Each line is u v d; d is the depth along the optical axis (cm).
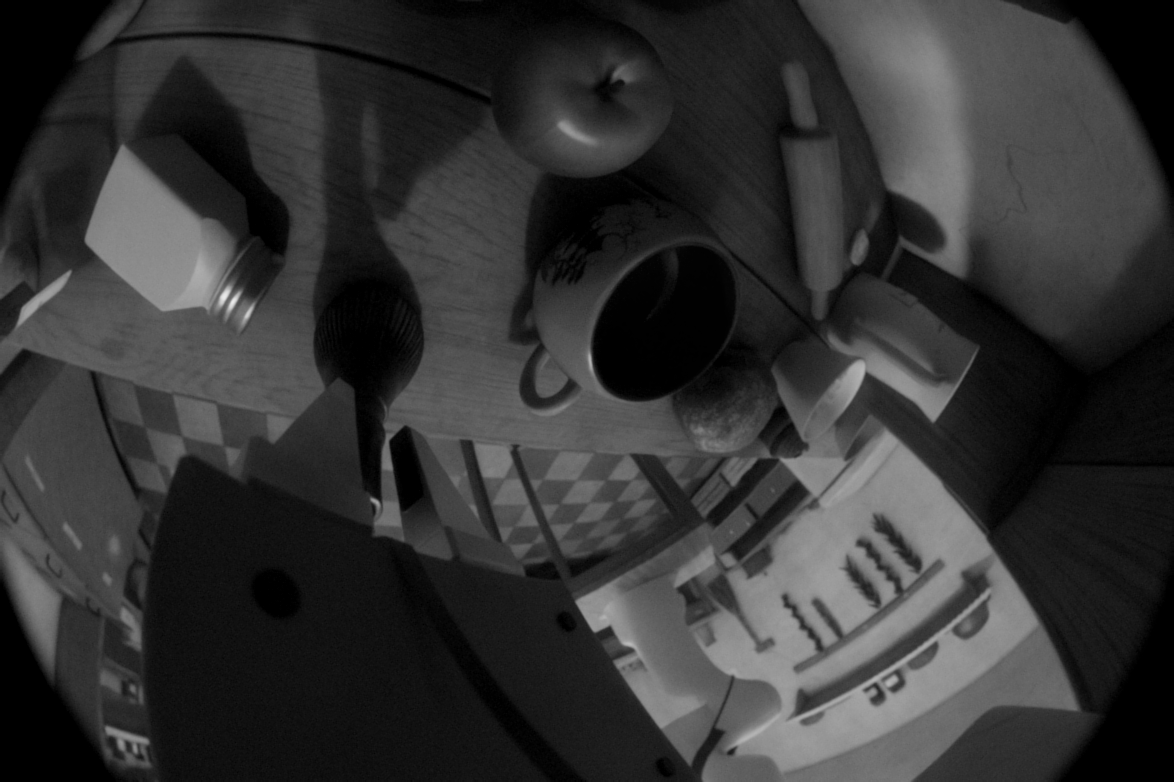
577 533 212.8
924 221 25.5
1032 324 18.2
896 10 6.1
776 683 177.8
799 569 197.2
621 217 13.4
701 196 19.1
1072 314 10.3
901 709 97.4
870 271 33.6
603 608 61.3
